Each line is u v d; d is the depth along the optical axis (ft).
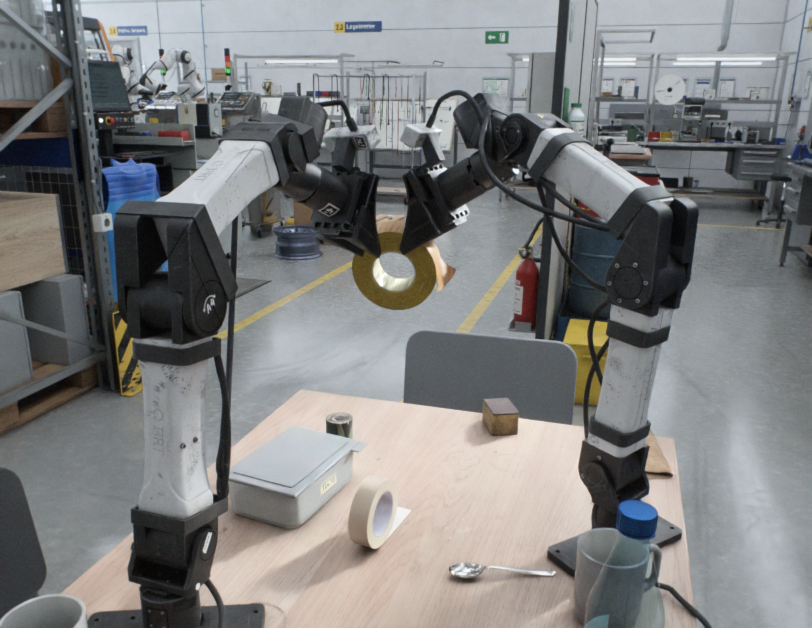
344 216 3.249
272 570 3.063
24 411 10.317
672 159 39.064
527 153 3.079
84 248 10.636
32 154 10.485
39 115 9.382
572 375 5.445
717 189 34.191
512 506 3.577
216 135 19.501
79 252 11.429
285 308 15.914
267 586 2.962
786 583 6.913
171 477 2.476
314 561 3.127
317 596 2.906
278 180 2.820
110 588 2.937
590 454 3.135
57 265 10.885
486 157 3.285
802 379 12.138
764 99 31.879
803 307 16.548
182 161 18.243
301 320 15.053
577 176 2.949
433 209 3.650
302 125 2.943
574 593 2.785
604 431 3.050
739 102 31.119
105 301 10.821
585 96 14.506
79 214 10.488
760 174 30.414
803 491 8.581
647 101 32.915
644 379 2.945
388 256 21.475
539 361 5.492
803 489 8.626
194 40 45.098
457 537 3.314
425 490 3.714
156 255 2.419
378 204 32.520
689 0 36.697
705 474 8.949
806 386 11.833
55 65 10.327
